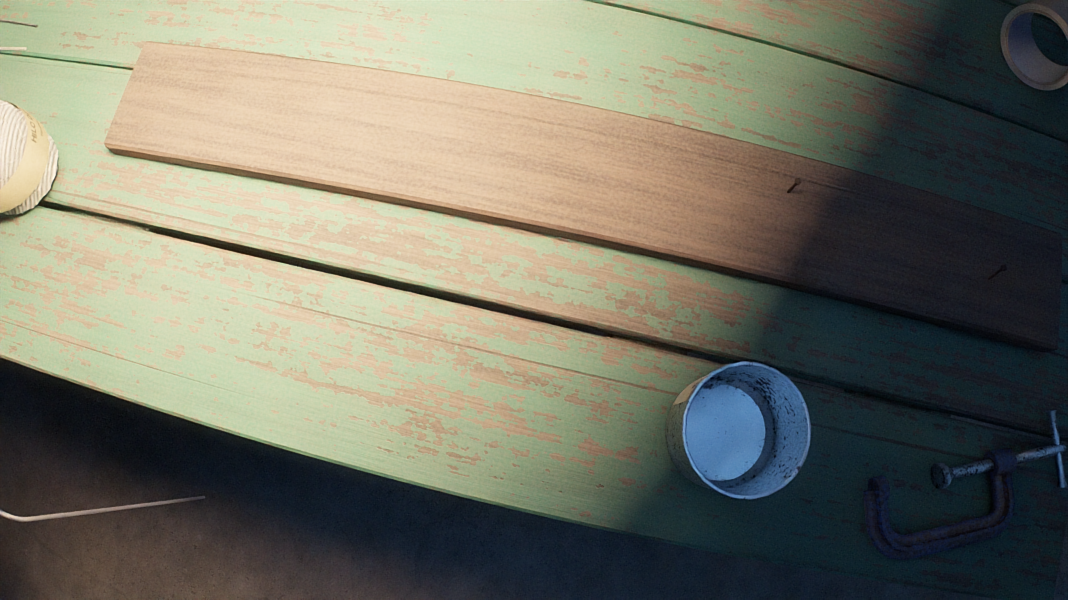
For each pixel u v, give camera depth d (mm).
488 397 559
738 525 539
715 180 566
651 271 577
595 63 612
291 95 583
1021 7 561
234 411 557
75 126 608
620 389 559
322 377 562
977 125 603
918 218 560
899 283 550
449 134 574
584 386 560
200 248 583
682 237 557
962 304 546
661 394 558
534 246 581
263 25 624
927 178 592
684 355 567
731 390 555
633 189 564
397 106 579
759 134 599
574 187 565
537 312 574
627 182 566
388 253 581
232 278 578
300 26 623
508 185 565
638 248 562
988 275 551
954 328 561
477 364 564
